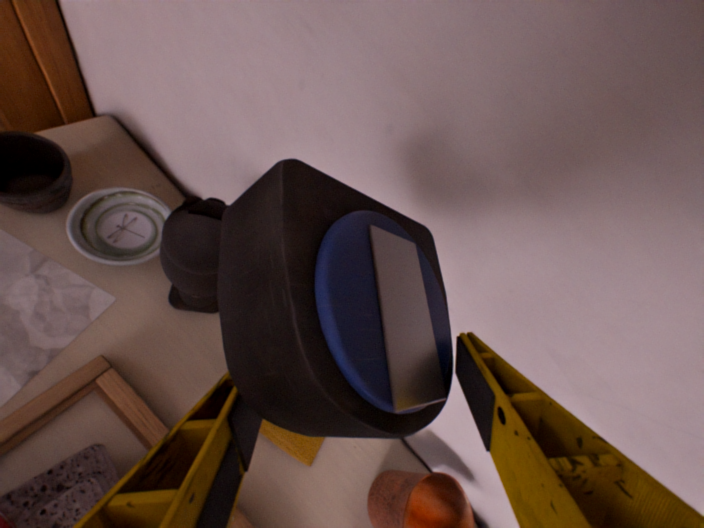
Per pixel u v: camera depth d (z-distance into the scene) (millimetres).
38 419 260
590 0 98
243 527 287
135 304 330
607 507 56
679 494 183
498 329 200
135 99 346
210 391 77
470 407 85
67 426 271
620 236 129
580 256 143
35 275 302
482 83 129
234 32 199
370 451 378
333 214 78
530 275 164
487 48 122
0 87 354
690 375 142
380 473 371
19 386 267
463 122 143
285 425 75
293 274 62
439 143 155
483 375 76
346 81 169
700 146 101
